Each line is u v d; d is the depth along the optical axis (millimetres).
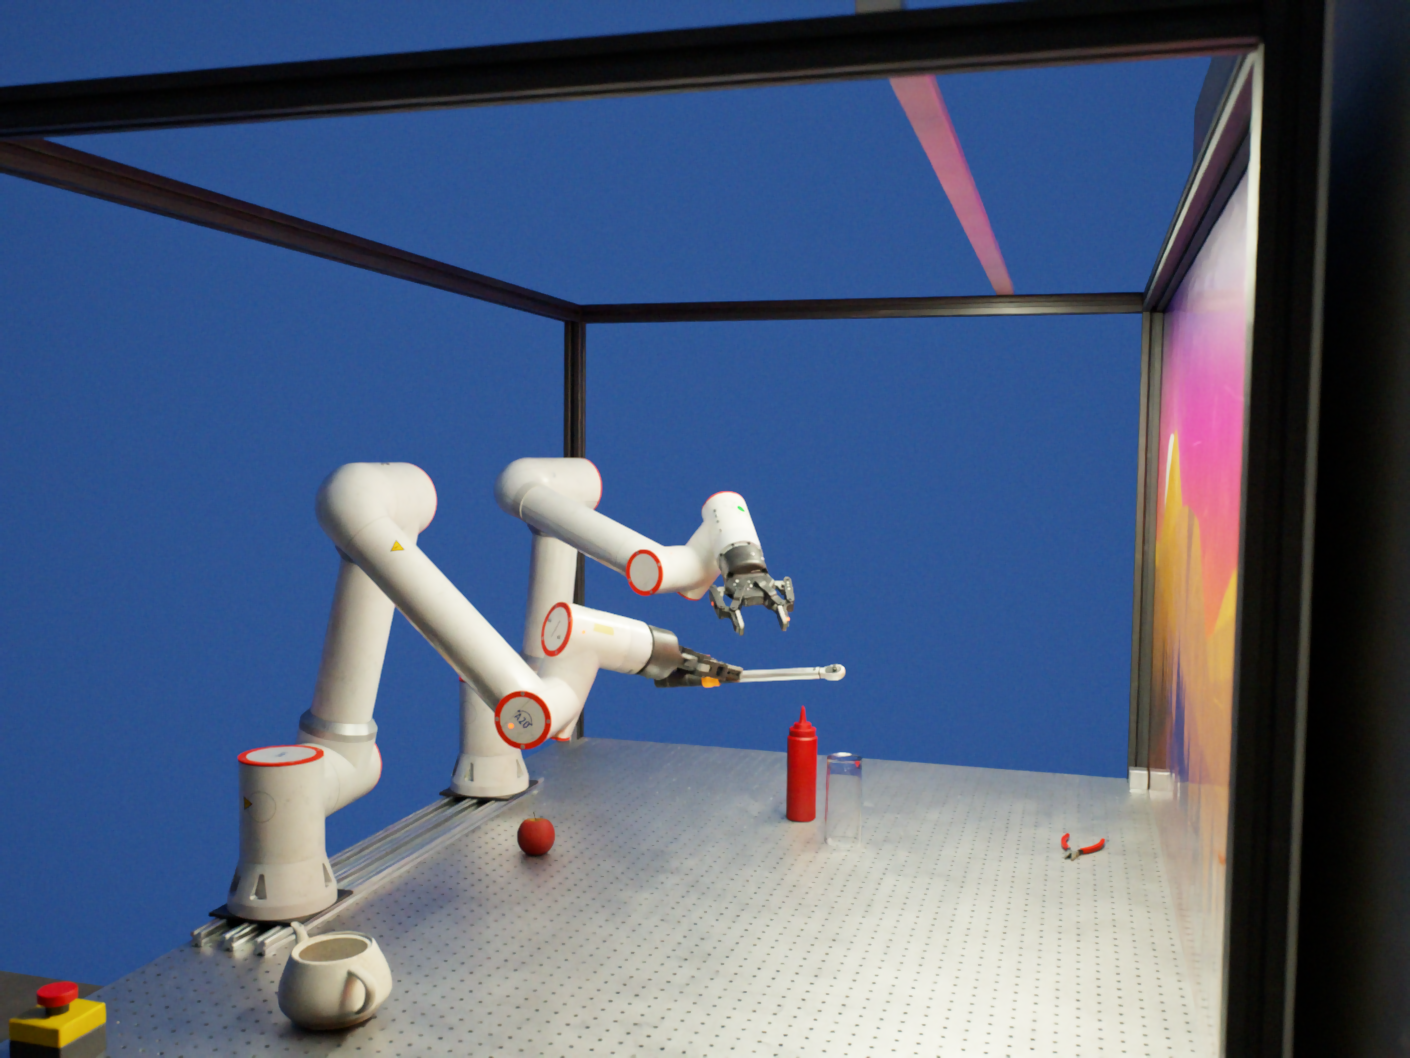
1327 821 1115
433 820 2253
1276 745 924
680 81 1026
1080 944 1764
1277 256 914
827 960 1698
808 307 2782
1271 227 905
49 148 1415
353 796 1923
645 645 1839
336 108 1119
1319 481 1197
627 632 1825
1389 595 921
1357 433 1041
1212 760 1450
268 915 1748
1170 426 2281
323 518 1750
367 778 1952
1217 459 1491
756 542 2140
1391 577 917
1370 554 983
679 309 2863
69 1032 1368
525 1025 1495
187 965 1657
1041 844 2219
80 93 1177
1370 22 1038
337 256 1974
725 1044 1453
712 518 2192
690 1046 1447
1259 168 906
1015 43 946
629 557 2175
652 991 1594
